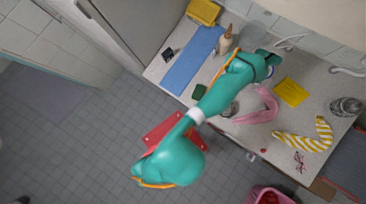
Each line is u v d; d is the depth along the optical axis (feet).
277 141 3.103
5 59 6.681
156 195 5.942
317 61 3.237
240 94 3.249
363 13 1.339
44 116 6.521
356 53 2.856
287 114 3.151
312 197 5.094
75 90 6.579
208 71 3.349
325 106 3.132
